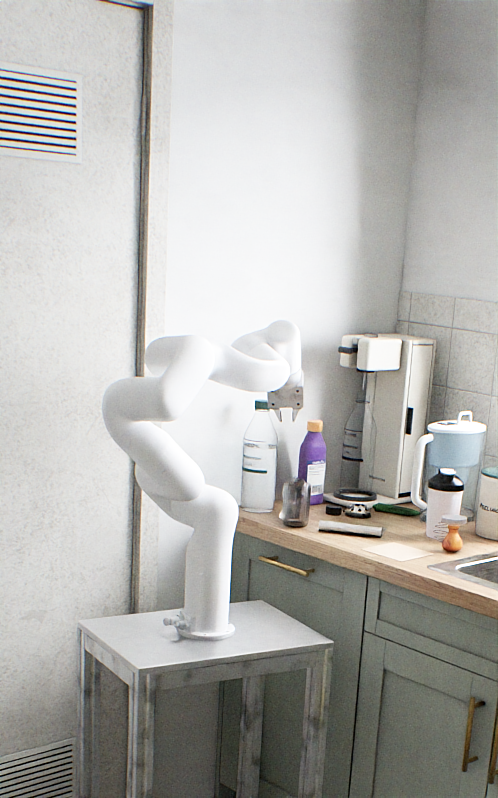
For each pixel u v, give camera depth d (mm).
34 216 2484
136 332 2736
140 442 2359
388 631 2746
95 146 2537
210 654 2496
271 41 2775
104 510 2809
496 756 2533
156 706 3089
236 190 2821
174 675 2441
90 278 2615
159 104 2598
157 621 2671
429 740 2726
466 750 2584
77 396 2674
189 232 2761
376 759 2856
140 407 2304
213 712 3239
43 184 2478
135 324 2728
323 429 3236
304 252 3019
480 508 2962
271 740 3121
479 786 2633
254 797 3006
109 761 3031
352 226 3108
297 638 2635
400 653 2732
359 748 2881
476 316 3126
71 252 2566
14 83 2369
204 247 2802
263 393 3052
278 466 3158
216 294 2863
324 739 2704
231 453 3032
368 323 3245
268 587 3025
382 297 3255
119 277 2665
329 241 3067
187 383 2315
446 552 2797
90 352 2666
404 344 3105
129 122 2578
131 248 2666
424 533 2958
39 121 2427
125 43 2520
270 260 2950
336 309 3149
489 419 3154
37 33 2382
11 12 2334
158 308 2741
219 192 2789
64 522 2741
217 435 2984
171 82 2604
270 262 2951
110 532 2838
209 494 2508
